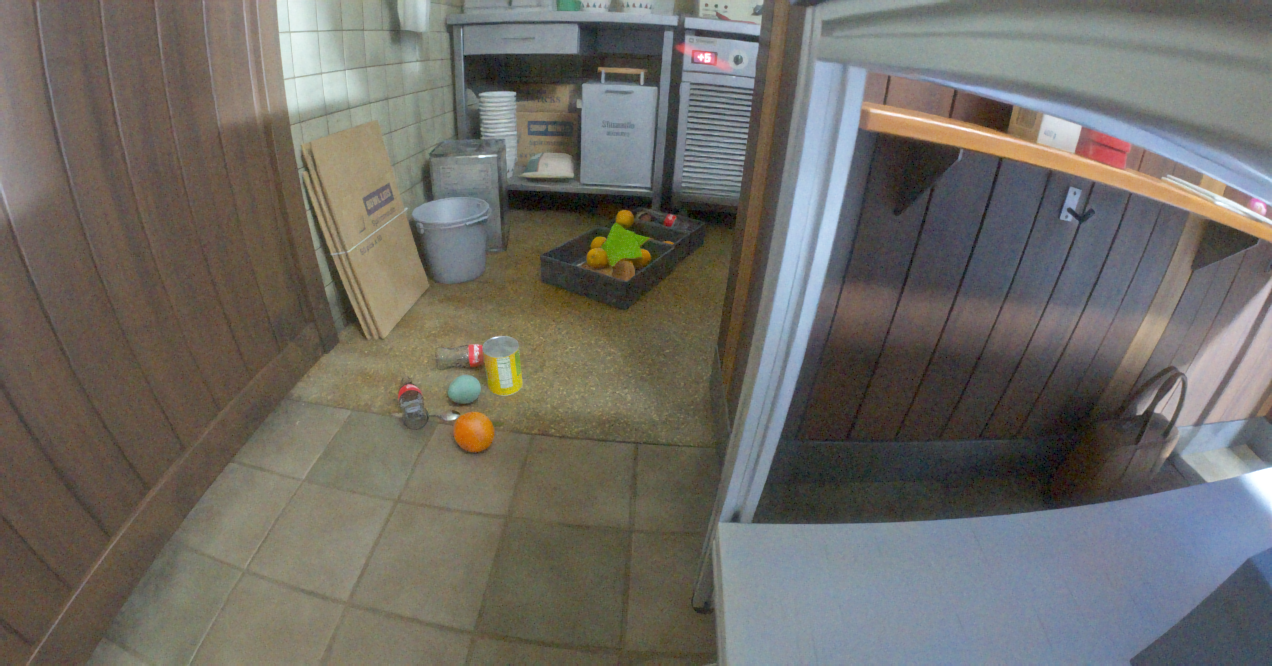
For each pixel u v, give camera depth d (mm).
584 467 828
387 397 935
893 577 418
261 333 826
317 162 882
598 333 1211
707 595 584
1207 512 423
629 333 1220
